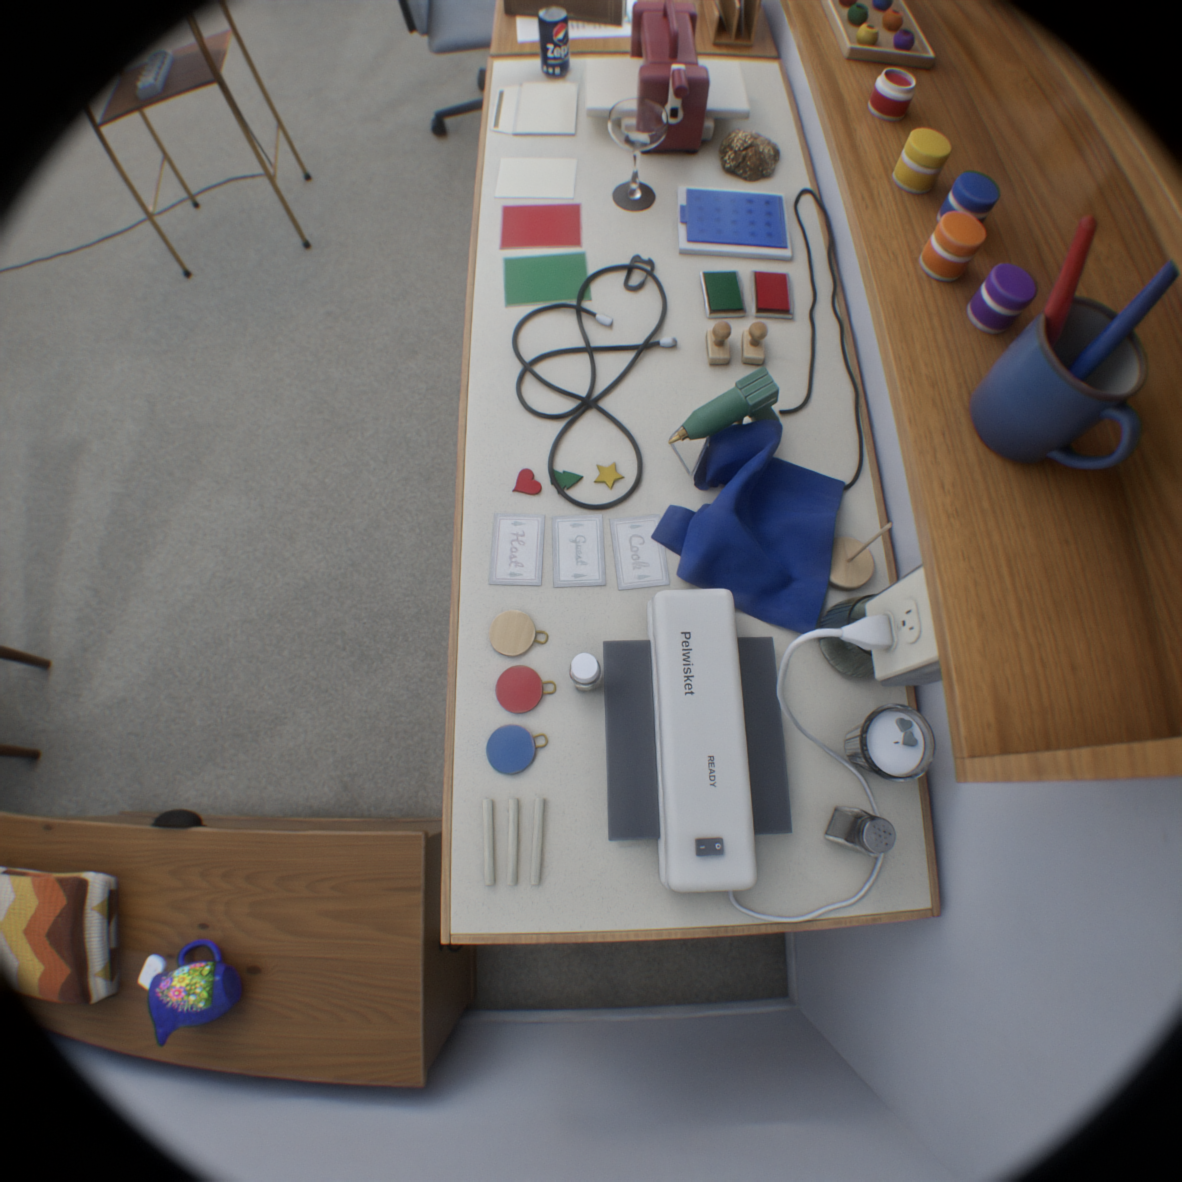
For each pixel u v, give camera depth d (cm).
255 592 161.9
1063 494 43.2
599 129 109.5
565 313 96.8
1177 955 38.6
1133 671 39.5
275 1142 76.8
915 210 50.9
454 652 81.3
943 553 41.7
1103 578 41.4
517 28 120.8
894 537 88.2
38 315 189.6
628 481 88.7
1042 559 41.7
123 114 135.8
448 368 182.1
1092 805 50.1
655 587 84.3
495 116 110.1
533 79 113.9
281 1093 92.7
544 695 79.9
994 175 52.7
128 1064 92.9
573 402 92.2
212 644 157.7
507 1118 89.1
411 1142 80.9
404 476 171.9
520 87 113.0
